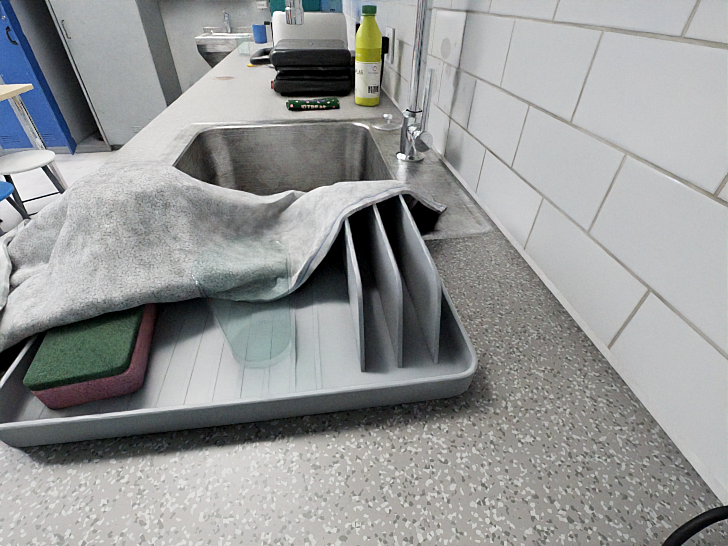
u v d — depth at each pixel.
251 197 0.400
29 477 0.215
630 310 0.274
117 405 0.248
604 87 0.281
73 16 2.468
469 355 0.267
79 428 0.220
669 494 0.214
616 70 0.268
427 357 0.288
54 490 0.210
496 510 0.208
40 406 0.245
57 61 2.844
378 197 0.341
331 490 0.215
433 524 0.202
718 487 0.214
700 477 0.222
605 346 0.302
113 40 2.594
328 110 0.901
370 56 0.863
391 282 0.277
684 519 0.204
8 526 0.194
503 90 0.430
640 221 0.259
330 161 0.859
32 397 0.250
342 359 0.284
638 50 0.248
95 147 3.051
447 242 0.432
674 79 0.225
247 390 0.261
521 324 0.327
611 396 0.269
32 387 0.225
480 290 0.363
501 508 0.208
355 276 0.259
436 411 0.257
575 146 0.319
